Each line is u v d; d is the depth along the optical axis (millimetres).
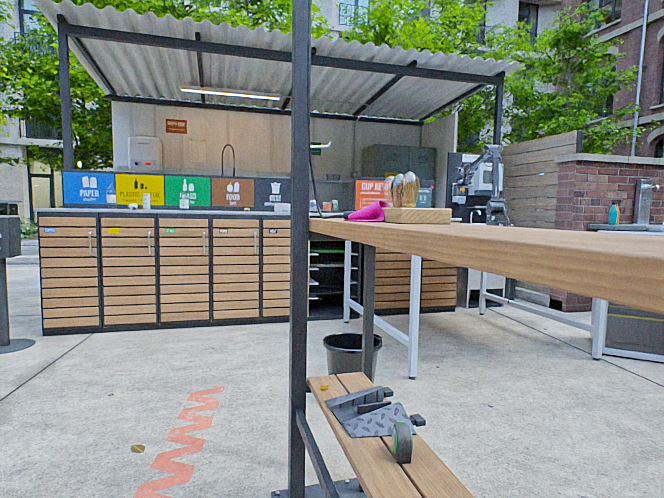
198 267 3334
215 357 2736
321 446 1730
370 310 1386
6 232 2737
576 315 4066
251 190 3958
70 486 1464
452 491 819
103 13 3441
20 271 6125
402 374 2507
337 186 6158
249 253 3432
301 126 1258
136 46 4030
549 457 1687
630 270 293
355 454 935
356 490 1452
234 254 3400
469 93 5185
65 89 3531
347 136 6133
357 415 1104
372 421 1039
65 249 3072
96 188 3607
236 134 5712
